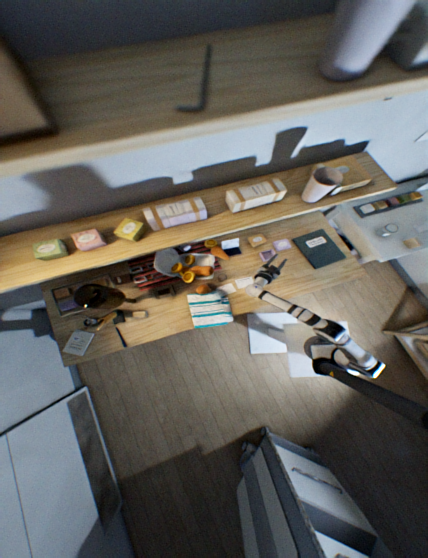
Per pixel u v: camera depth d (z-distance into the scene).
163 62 0.260
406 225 1.022
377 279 1.838
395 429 1.515
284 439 1.401
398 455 1.470
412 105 0.551
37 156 0.216
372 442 1.488
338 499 1.015
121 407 1.511
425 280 1.666
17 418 1.044
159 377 1.573
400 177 1.039
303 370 0.926
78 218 0.605
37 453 1.017
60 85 0.244
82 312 0.943
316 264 1.018
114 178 0.496
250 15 0.283
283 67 0.263
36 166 0.227
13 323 1.268
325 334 0.529
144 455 1.434
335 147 0.634
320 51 0.274
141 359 1.606
